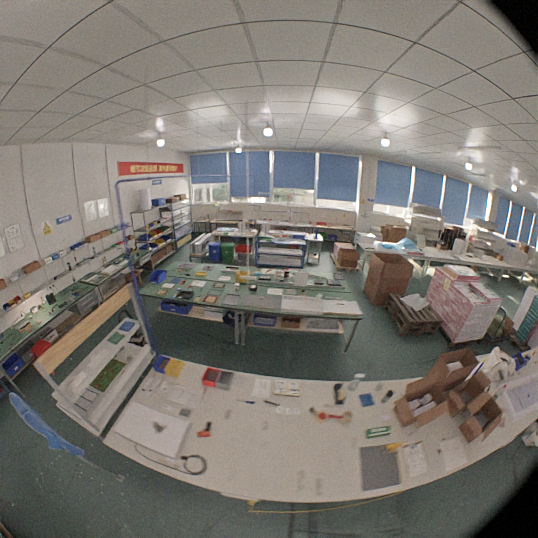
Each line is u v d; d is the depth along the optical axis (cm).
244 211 853.4
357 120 266.5
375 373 239.3
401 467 75.2
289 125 363.7
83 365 133.2
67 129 222.3
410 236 655.2
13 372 180.0
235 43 103.1
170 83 166.1
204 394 169.7
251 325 341.6
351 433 119.1
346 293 312.6
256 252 555.3
